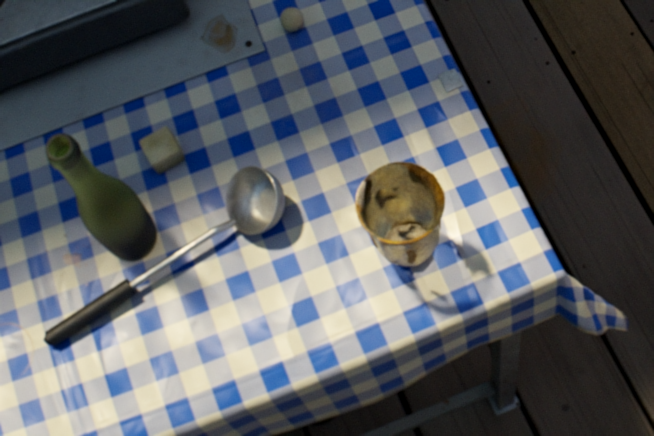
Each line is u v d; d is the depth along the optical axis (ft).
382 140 3.296
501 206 3.178
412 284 3.008
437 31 3.566
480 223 3.141
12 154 3.167
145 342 2.831
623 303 5.446
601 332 3.288
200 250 3.025
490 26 6.499
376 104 3.374
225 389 2.768
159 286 2.943
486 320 3.049
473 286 3.015
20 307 2.850
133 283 2.879
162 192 3.134
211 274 2.981
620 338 5.325
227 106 3.338
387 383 3.053
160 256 3.002
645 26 6.552
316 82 3.412
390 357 2.916
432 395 5.083
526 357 5.239
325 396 2.925
